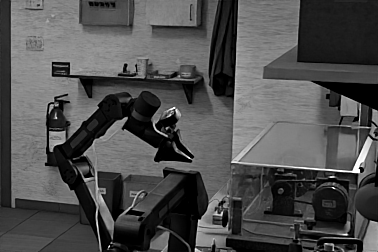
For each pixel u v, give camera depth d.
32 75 6.736
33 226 6.510
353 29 1.543
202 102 6.308
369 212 1.950
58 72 6.655
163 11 6.162
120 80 6.248
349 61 1.554
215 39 6.063
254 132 4.311
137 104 2.647
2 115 6.862
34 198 6.898
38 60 6.699
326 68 1.504
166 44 6.332
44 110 6.748
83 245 6.098
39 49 6.672
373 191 1.942
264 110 4.276
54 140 6.607
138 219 2.160
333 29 1.554
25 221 6.628
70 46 6.591
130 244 2.173
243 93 4.299
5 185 6.951
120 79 6.246
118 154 6.595
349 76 1.476
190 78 6.164
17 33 6.724
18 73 6.774
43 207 6.877
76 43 6.570
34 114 6.783
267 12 4.197
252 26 4.232
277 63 1.568
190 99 6.283
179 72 6.332
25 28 6.694
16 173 6.918
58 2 6.568
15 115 6.840
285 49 4.195
